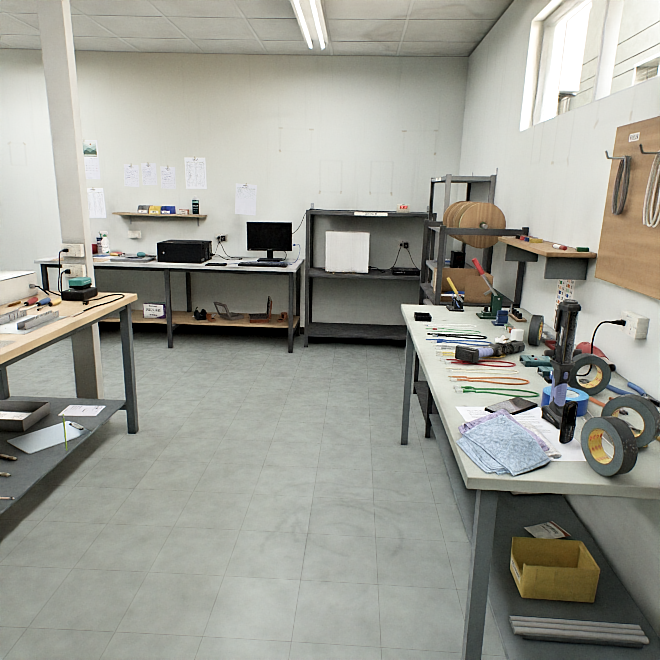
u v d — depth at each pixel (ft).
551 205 9.099
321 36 13.661
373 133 17.442
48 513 8.367
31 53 17.432
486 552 4.323
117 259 16.645
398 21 13.496
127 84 17.493
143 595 6.730
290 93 17.290
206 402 12.819
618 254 6.574
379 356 16.774
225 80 17.303
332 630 6.256
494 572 6.287
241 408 12.512
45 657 5.847
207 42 15.844
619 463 3.969
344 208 18.052
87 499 8.754
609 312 6.902
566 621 5.527
